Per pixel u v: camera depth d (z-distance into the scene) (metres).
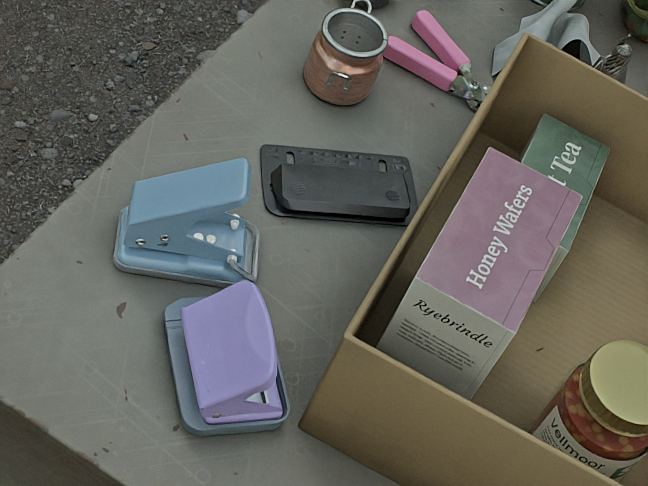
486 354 0.865
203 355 0.919
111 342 0.961
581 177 1.069
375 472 0.955
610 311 1.093
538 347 1.052
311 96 1.154
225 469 0.925
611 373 0.896
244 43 1.171
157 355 0.965
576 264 1.114
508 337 0.844
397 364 0.856
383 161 1.130
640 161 1.116
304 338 1.007
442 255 0.860
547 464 0.858
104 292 0.984
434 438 0.893
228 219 1.019
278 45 1.181
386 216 1.082
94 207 1.027
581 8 1.323
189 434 0.934
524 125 1.146
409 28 1.238
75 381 0.935
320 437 0.954
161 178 0.979
